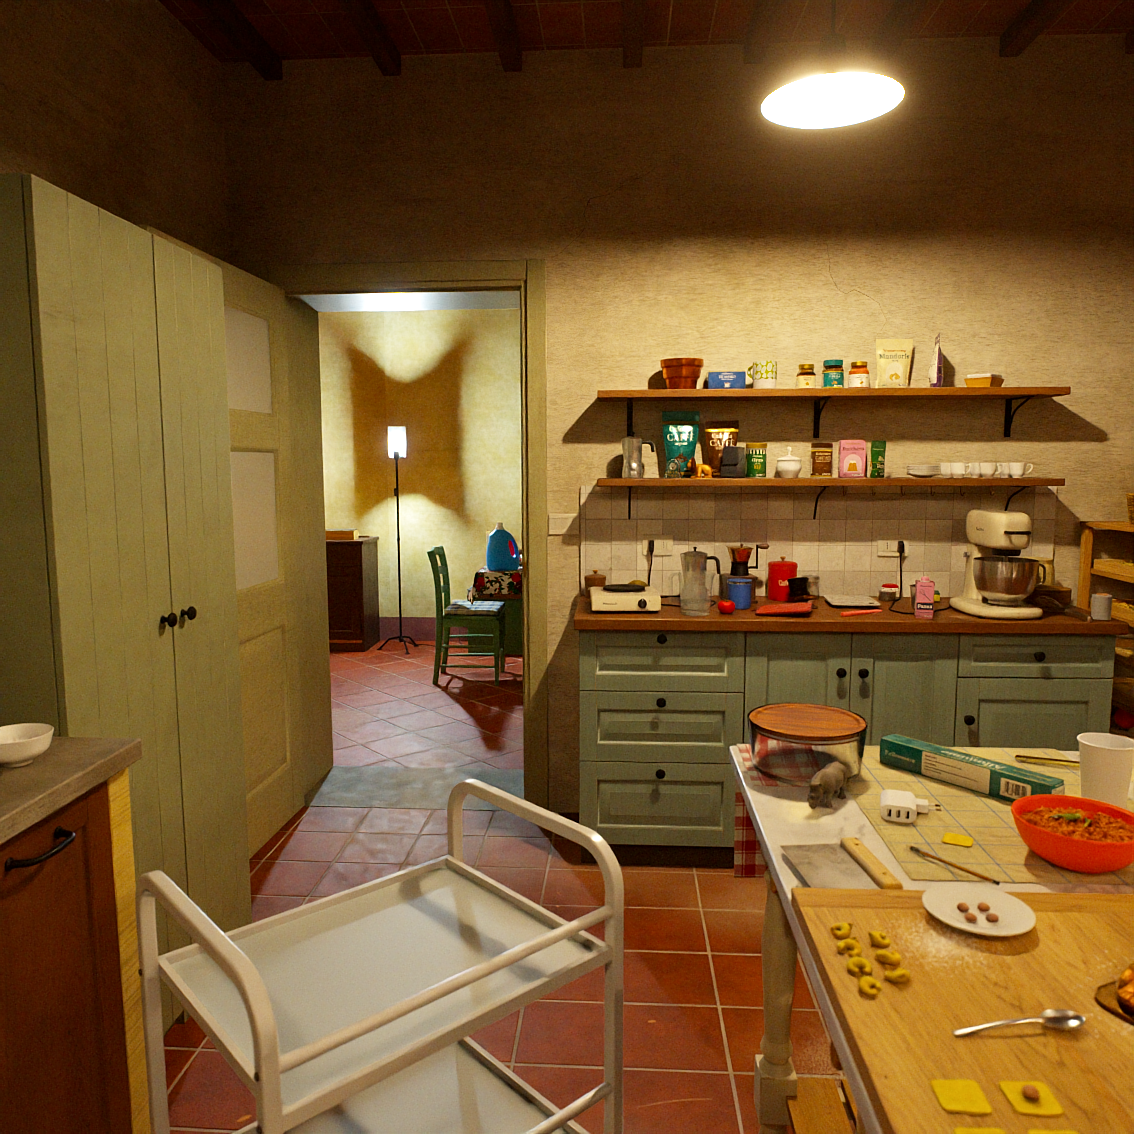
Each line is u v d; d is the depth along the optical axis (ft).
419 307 12.654
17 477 5.524
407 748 14.589
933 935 3.265
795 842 4.265
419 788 12.774
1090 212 10.584
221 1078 6.714
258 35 10.288
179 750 7.180
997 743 9.730
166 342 6.921
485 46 10.679
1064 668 9.584
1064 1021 2.743
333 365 22.827
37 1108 4.656
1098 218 10.586
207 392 7.619
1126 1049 2.616
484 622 18.600
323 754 13.296
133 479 6.462
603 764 10.055
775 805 4.730
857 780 5.079
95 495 5.991
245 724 10.320
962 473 10.469
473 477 22.918
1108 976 2.992
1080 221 10.604
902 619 9.608
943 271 10.778
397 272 11.166
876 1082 2.487
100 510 6.050
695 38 10.491
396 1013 3.234
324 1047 3.044
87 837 5.110
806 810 4.654
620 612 10.129
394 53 10.606
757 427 11.143
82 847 5.096
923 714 9.759
